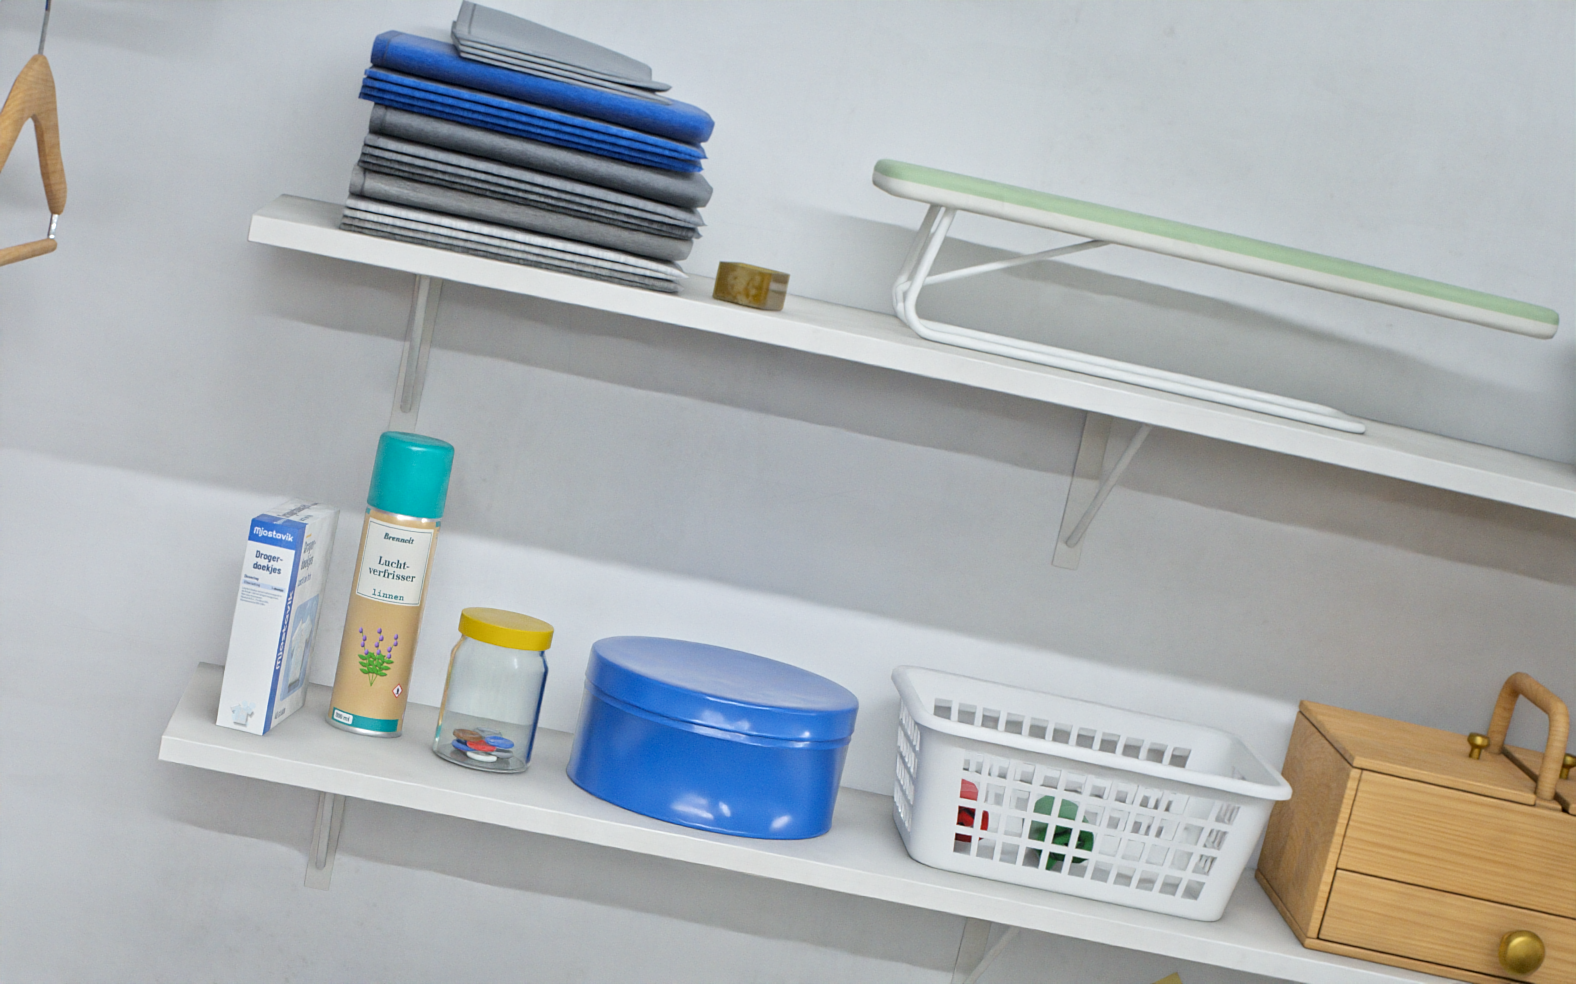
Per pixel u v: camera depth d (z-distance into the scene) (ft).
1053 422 7.794
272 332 7.770
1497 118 7.546
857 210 7.653
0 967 8.263
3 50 7.580
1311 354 7.728
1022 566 7.901
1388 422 7.772
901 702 7.759
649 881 8.160
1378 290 7.071
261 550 7.263
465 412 7.819
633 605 7.952
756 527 7.888
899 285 7.232
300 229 6.862
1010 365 6.947
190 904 8.203
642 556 7.915
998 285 7.698
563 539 7.907
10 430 7.853
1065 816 7.528
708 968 8.225
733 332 6.909
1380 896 7.344
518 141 6.865
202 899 8.198
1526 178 7.586
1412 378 7.739
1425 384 7.742
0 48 7.578
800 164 7.624
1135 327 7.720
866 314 7.550
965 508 7.862
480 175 6.820
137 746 8.083
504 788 7.343
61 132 7.636
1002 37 7.523
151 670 8.025
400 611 7.493
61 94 7.609
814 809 7.431
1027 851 7.718
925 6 7.506
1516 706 7.975
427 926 8.207
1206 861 8.079
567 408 7.811
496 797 7.247
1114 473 7.449
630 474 7.856
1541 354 7.712
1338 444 6.949
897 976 8.221
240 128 7.626
